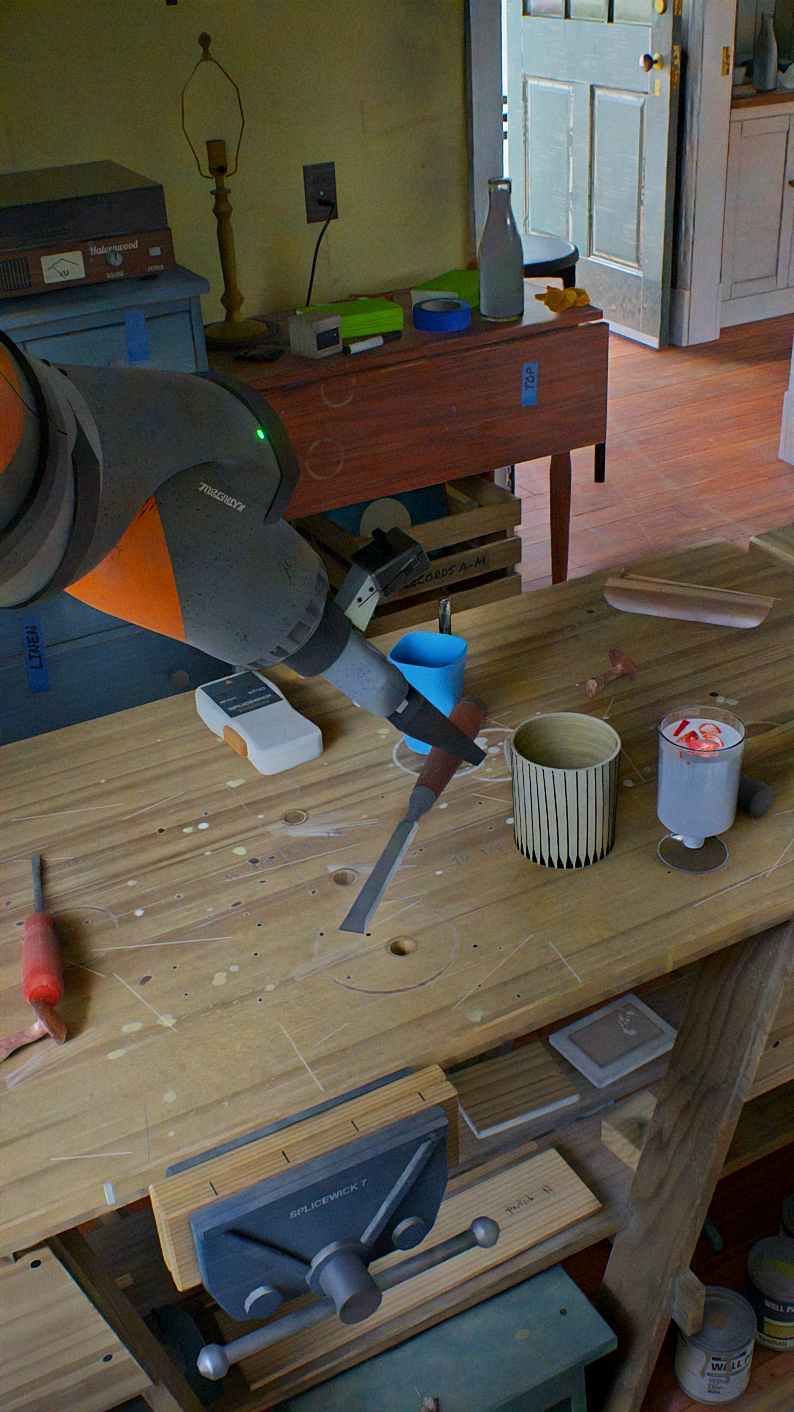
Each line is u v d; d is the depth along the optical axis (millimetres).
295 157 2806
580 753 1158
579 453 4120
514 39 5152
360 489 2635
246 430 835
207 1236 850
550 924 1068
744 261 5083
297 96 2752
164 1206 857
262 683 1352
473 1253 1390
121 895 1126
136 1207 1838
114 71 2571
